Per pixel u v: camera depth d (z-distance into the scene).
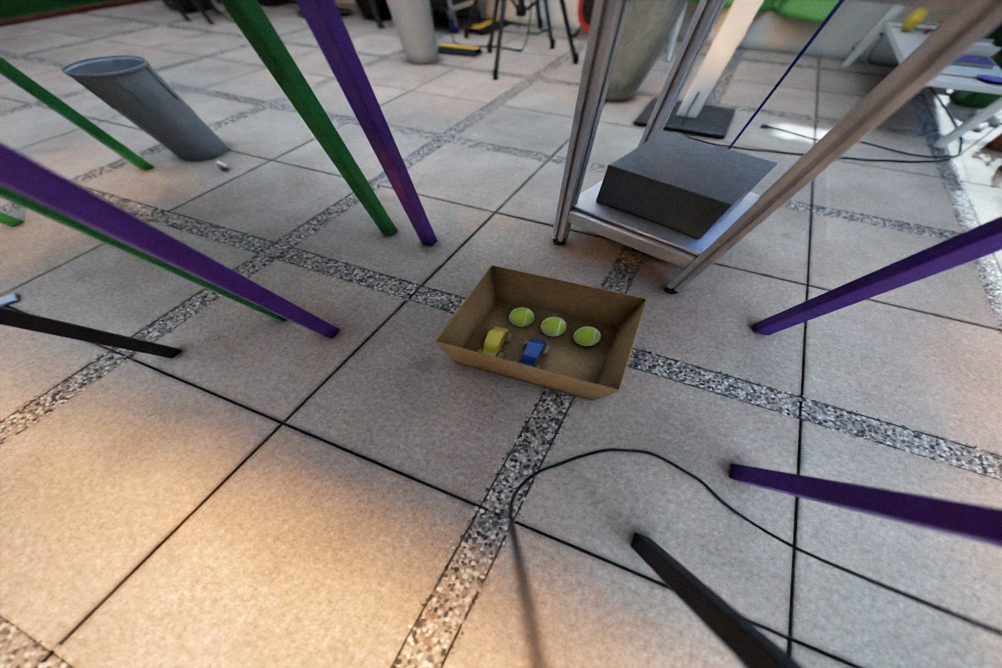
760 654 0.215
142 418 0.538
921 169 1.038
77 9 2.030
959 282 0.743
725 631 0.247
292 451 0.510
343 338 0.635
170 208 0.872
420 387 0.577
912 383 0.592
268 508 0.464
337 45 0.376
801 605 0.408
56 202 0.254
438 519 0.459
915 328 0.665
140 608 0.400
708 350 0.629
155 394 0.563
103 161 1.010
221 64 1.528
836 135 0.331
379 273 0.740
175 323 0.653
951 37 0.248
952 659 0.382
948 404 0.569
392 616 0.398
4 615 0.394
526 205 0.898
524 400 0.565
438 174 0.988
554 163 1.032
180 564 0.426
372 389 0.573
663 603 0.408
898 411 0.560
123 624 0.391
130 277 0.723
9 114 1.194
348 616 0.398
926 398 0.575
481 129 1.165
